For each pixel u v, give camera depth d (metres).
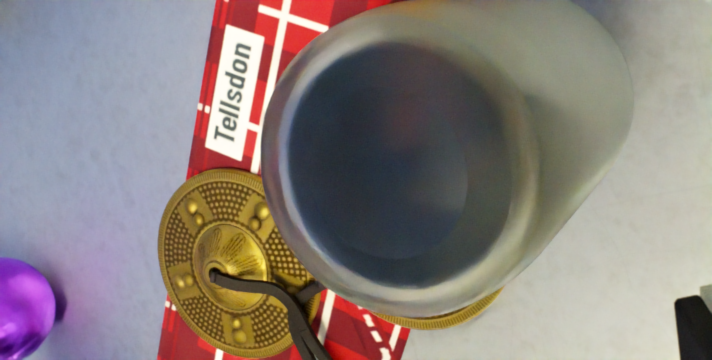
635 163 0.250
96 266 0.350
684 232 0.248
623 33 0.244
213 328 0.324
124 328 0.350
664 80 0.242
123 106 0.327
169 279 0.329
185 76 0.312
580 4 0.247
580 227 0.261
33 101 0.346
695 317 0.060
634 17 0.242
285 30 0.290
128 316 0.348
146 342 0.347
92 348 0.361
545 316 0.272
